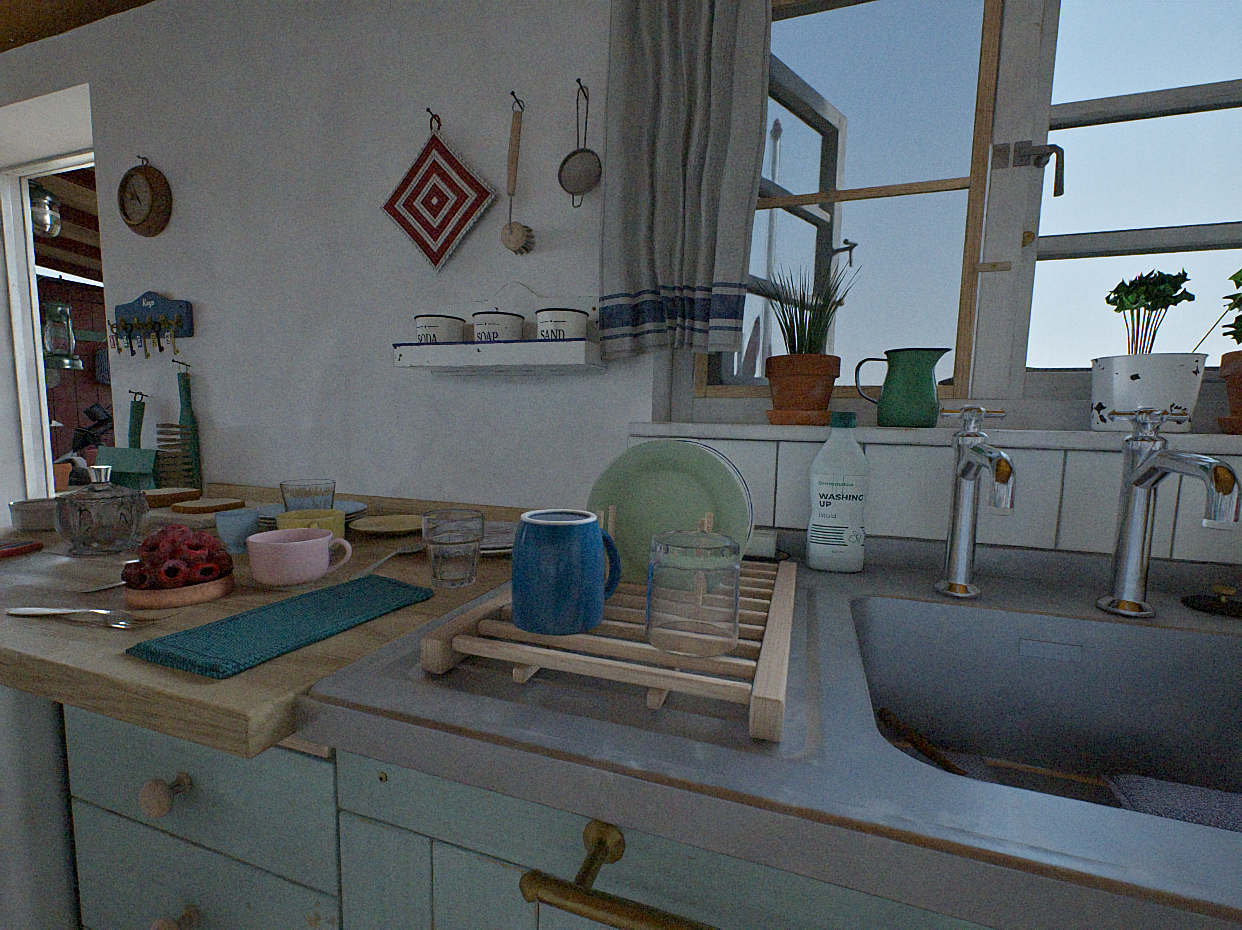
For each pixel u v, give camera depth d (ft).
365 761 1.453
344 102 3.554
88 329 12.998
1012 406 2.887
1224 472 1.626
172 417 4.352
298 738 1.508
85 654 1.538
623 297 2.867
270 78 3.731
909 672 2.213
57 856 1.932
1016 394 2.981
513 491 3.409
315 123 3.642
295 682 1.404
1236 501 1.601
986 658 2.124
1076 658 2.029
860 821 0.952
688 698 1.410
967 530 2.204
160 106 4.091
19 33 4.365
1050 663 2.058
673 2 2.716
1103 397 2.460
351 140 3.565
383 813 1.449
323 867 1.541
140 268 4.319
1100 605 2.110
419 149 3.410
